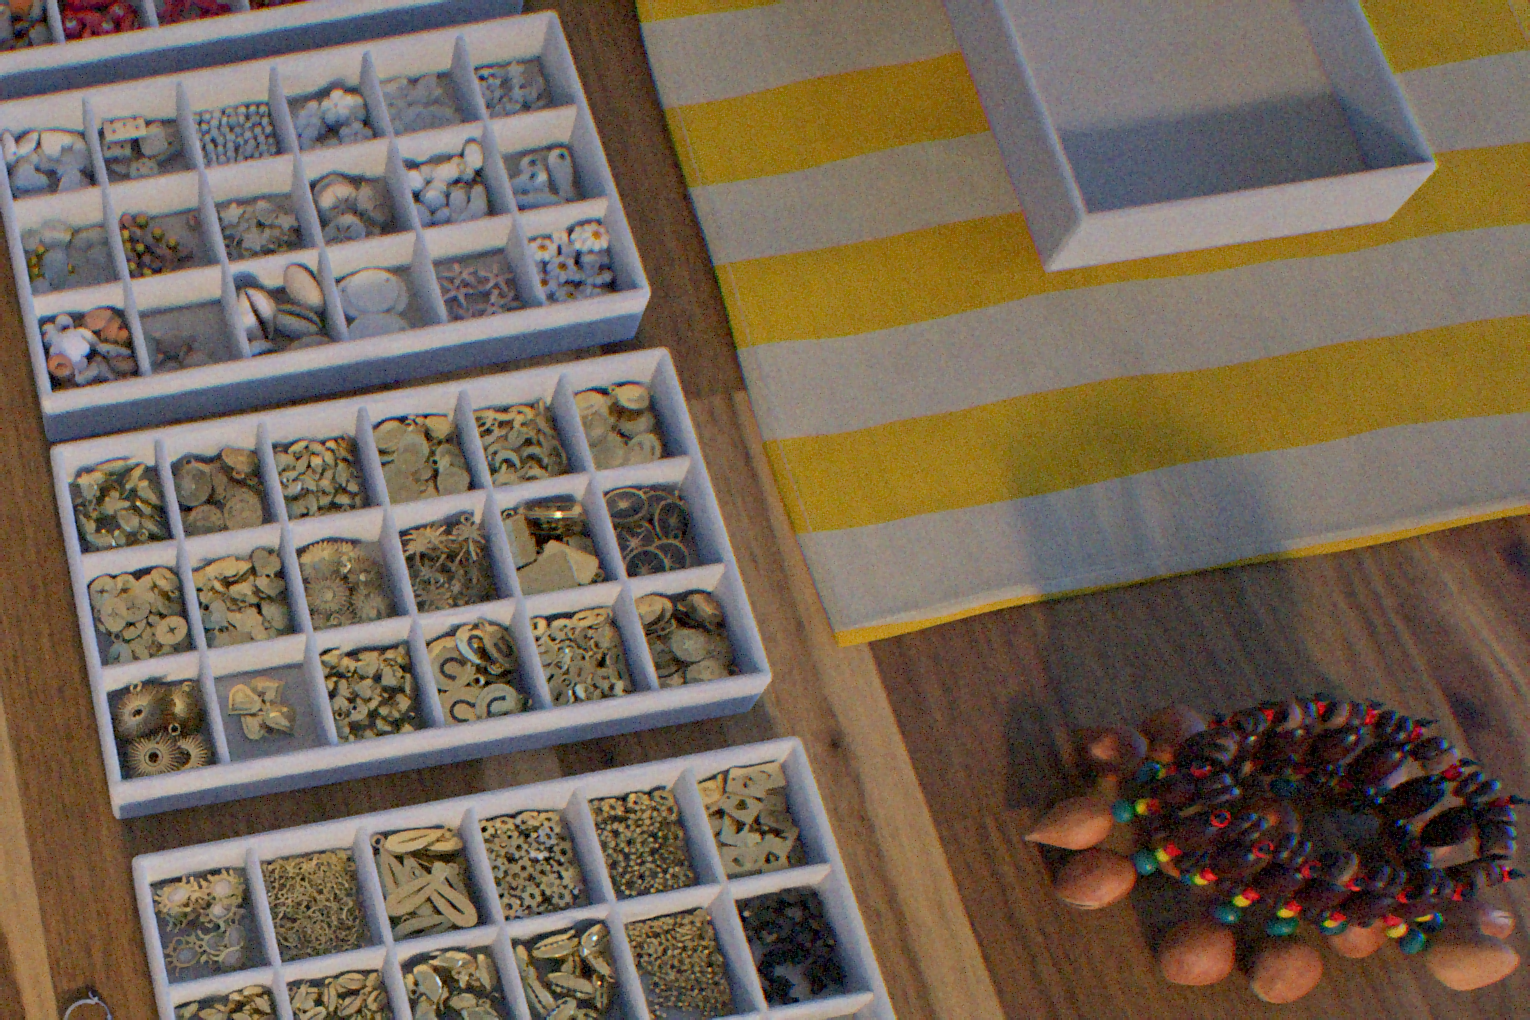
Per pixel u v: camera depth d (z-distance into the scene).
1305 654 0.545
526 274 0.572
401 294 0.584
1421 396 0.573
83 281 0.588
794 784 0.514
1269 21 0.621
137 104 0.599
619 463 0.555
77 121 0.601
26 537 0.561
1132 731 0.517
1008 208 0.600
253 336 0.570
